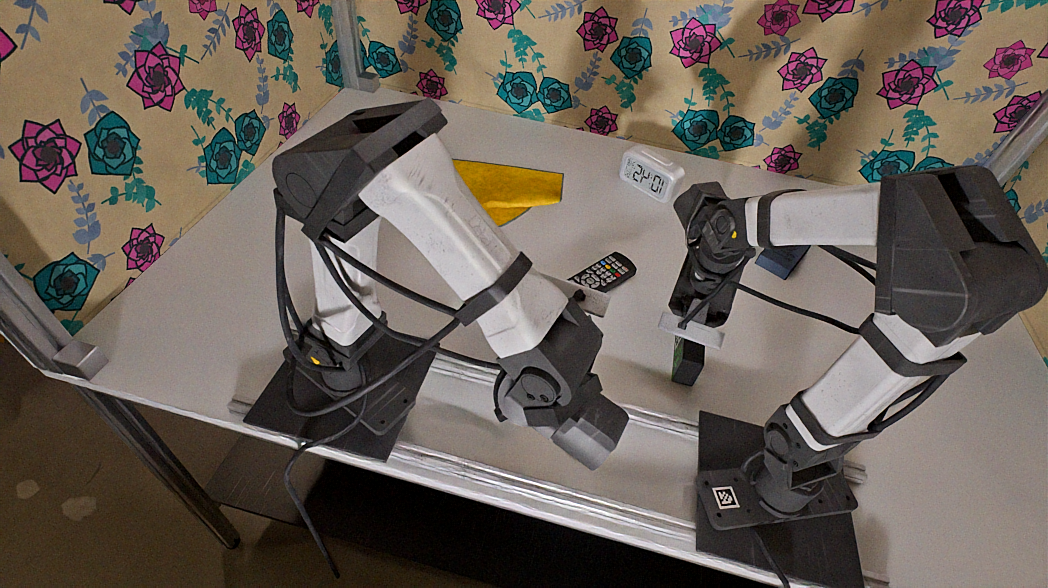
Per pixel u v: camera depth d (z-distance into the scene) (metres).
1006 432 0.827
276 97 1.103
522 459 0.718
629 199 1.147
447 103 1.351
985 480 0.766
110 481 1.373
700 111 1.222
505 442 0.733
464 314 0.449
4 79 0.617
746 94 1.172
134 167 0.813
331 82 1.292
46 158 0.684
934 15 0.995
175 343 0.789
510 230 1.038
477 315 0.443
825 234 0.522
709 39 1.113
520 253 0.444
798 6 1.036
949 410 0.845
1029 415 0.854
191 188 0.936
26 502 1.320
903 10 1.000
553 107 1.300
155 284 0.861
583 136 1.306
